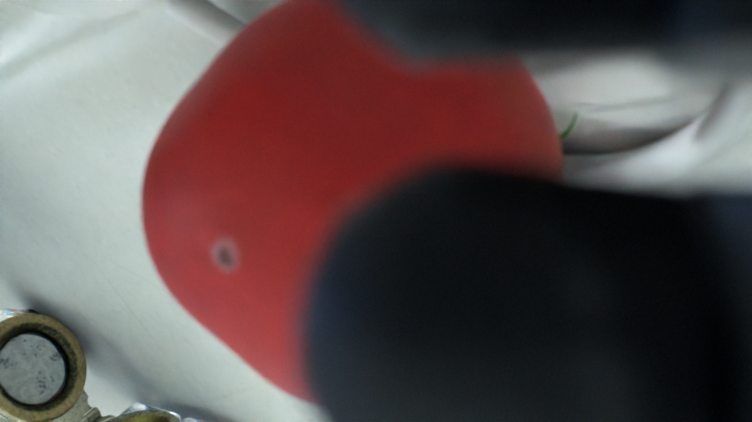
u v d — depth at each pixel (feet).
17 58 0.802
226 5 0.630
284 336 0.420
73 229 0.955
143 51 0.708
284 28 0.424
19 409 1.039
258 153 0.399
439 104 0.405
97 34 0.723
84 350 1.148
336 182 0.390
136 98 0.751
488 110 0.414
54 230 0.978
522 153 0.417
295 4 0.440
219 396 1.037
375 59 0.409
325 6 0.432
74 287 1.044
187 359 1.017
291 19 0.428
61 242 0.988
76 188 0.896
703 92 0.491
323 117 0.396
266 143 0.398
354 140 0.393
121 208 0.878
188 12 0.603
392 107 0.399
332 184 0.390
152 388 1.118
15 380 1.059
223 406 1.049
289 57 0.410
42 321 1.091
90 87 0.774
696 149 0.490
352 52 0.411
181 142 0.427
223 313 0.437
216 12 0.605
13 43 0.790
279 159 0.396
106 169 0.846
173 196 0.427
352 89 0.401
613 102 0.523
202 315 0.456
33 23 0.756
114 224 0.904
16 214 0.999
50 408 1.063
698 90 0.492
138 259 0.926
